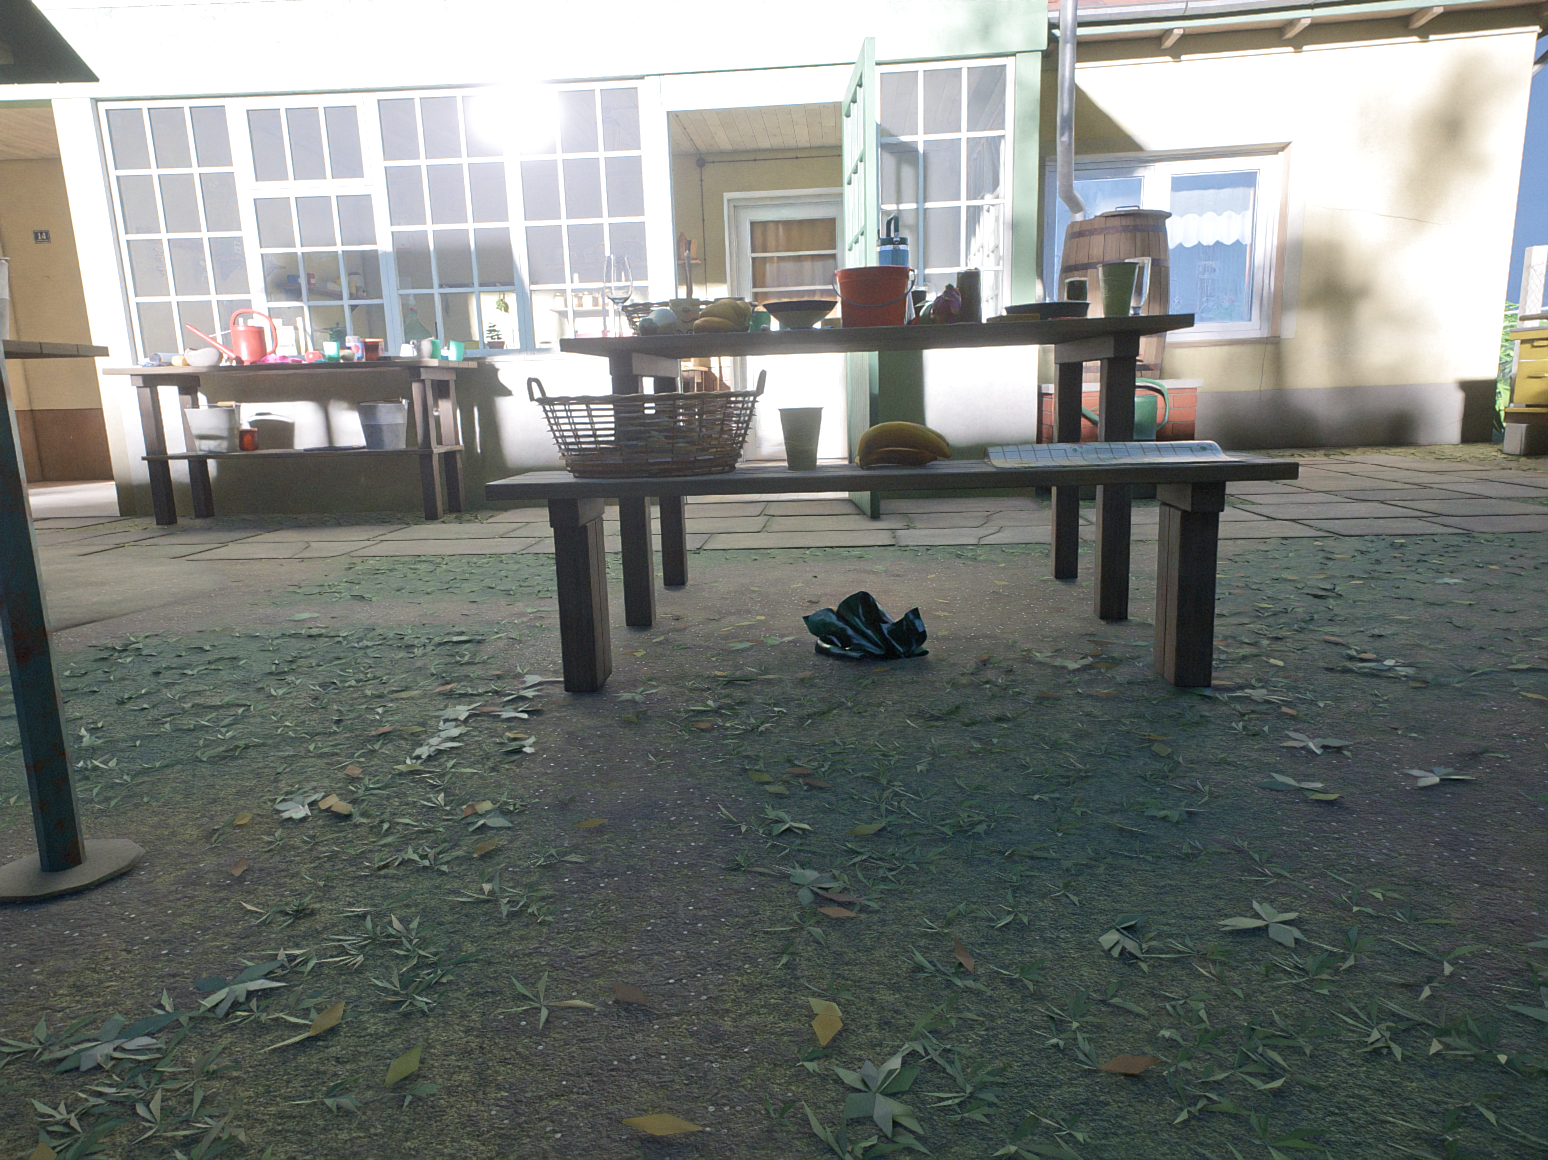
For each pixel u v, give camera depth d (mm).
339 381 5725
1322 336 8060
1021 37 5145
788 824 1441
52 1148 882
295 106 5517
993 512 4848
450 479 5587
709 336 2484
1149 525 4249
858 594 2367
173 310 5775
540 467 5725
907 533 4256
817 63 5236
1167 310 5512
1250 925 1148
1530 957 1081
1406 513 4330
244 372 5365
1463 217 7841
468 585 3397
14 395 8807
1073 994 1030
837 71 5257
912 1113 871
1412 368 8054
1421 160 7793
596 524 2135
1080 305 2853
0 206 8678
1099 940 1132
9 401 1293
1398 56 7683
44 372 8904
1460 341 7995
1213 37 7720
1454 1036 958
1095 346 2634
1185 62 7790
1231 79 7787
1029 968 1080
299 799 1601
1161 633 2101
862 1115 872
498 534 4659
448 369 5493
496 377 5654
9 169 8617
